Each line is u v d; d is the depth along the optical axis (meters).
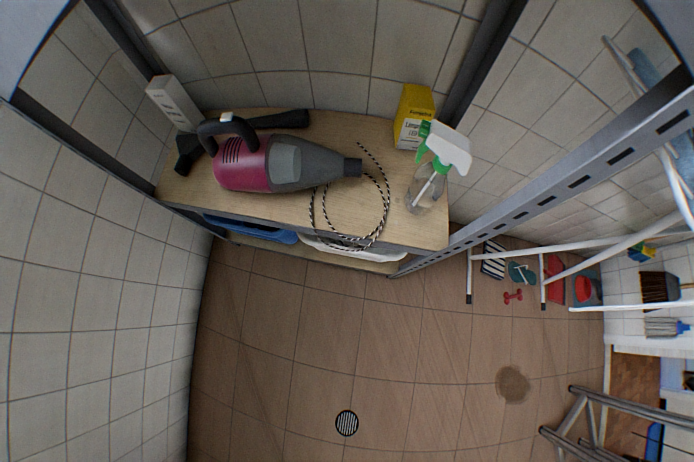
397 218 0.395
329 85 0.416
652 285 0.410
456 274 0.874
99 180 0.330
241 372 0.789
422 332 0.819
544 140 0.352
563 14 0.142
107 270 0.376
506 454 0.633
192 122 0.430
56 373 0.193
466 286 0.858
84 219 0.296
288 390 0.772
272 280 0.889
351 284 0.879
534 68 0.235
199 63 0.362
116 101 0.334
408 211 0.398
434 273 0.879
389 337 0.820
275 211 0.404
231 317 0.850
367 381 0.778
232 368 0.792
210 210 0.415
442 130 0.226
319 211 0.402
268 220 0.402
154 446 0.485
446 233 0.385
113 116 0.337
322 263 0.904
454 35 0.254
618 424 0.519
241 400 0.757
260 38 0.319
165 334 0.625
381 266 0.795
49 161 0.186
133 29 0.237
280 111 0.470
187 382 0.742
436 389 0.754
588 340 0.721
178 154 0.457
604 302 0.752
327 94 0.440
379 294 0.866
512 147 0.418
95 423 0.273
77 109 0.230
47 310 0.192
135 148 0.435
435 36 0.268
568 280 0.827
